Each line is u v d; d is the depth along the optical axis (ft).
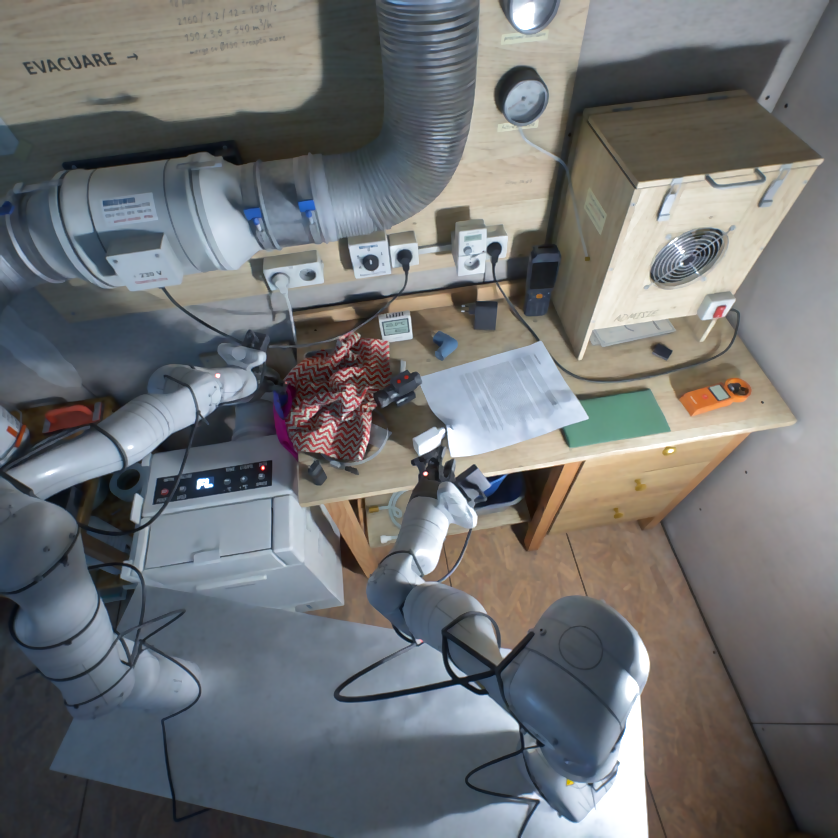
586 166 3.278
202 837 4.563
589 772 1.583
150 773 3.036
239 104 2.829
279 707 3.206
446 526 2.521
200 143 2.973
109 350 4.351
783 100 3.350
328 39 2.635
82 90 2.647
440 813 2.866
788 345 3.652
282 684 3.281
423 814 2.867
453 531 5.508
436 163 2.651
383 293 4.325
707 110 3.091
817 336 3.388
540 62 2.898
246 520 3.843
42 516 1.558
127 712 3.227
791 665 4.160
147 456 4.199
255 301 4.162
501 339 4.204
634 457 4.003
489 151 3.316
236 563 3.754
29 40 2.435
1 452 4.289
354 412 3.801
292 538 3.754
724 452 4.284
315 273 3.809
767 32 3.012
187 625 3.518
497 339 4.206
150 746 3.115
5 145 2.804
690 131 2.957
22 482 1.715
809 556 3.774
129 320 4.106
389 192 2.758
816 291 3.338
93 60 2.545
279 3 2.473
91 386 4.702
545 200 3.713
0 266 2.693
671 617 5.445
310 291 4.171
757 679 4.646
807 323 3.452
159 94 2.721
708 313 3.633
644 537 5.965
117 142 2.891
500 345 4.167
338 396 3.646
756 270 3.845
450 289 4.343
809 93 3.150
